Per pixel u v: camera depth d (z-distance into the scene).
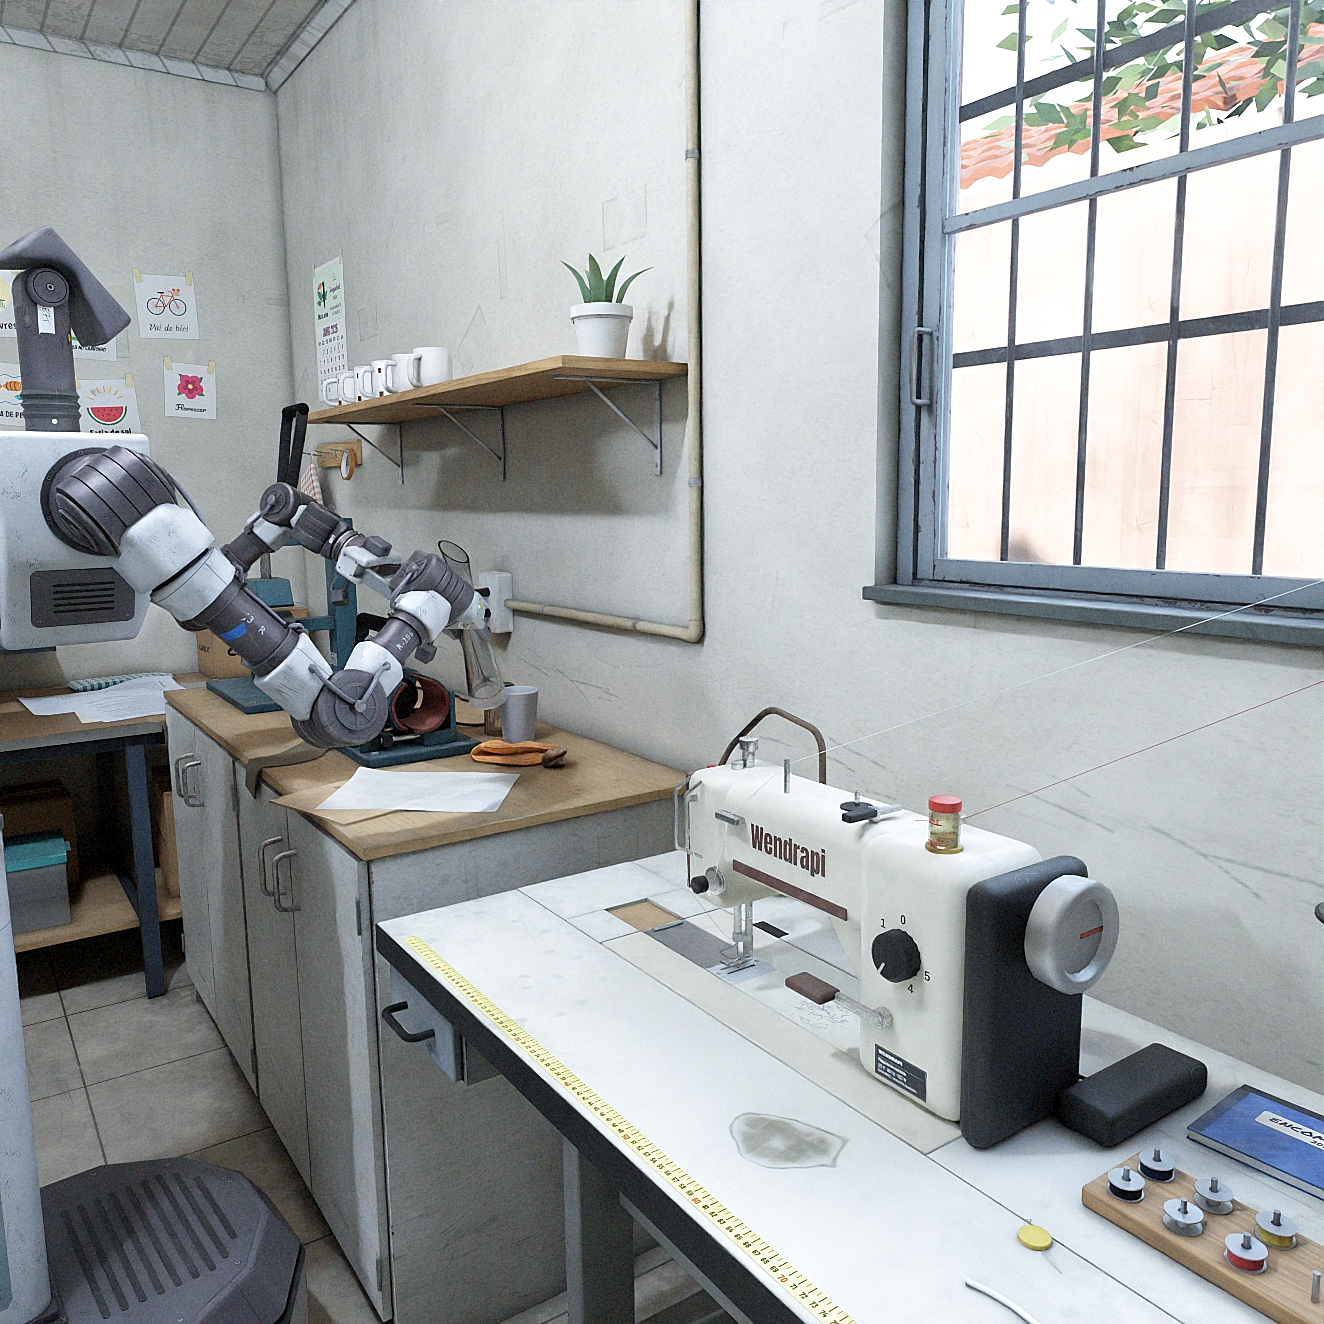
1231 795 1.062
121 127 3.180
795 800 1.067
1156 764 1.125
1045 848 1.251
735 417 1.649
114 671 3.336
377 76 2.698
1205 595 1.113
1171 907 1.126
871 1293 0.721
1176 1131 0.897
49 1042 2.588
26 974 2.961
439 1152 1.596
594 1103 0.949
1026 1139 0.889
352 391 2.619
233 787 2.087
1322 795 0.991
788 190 1.504
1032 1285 0.726
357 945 1.516
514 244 2.184
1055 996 0.894
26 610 1.262
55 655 3.240
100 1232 1.541
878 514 1.428
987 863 0.890
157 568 1.203
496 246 2.251
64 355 1.339
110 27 2.992
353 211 2.927
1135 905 1.161
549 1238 1.727
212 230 3.350
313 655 1.319
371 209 2.816
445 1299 1.631
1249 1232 0.751
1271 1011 1.049
